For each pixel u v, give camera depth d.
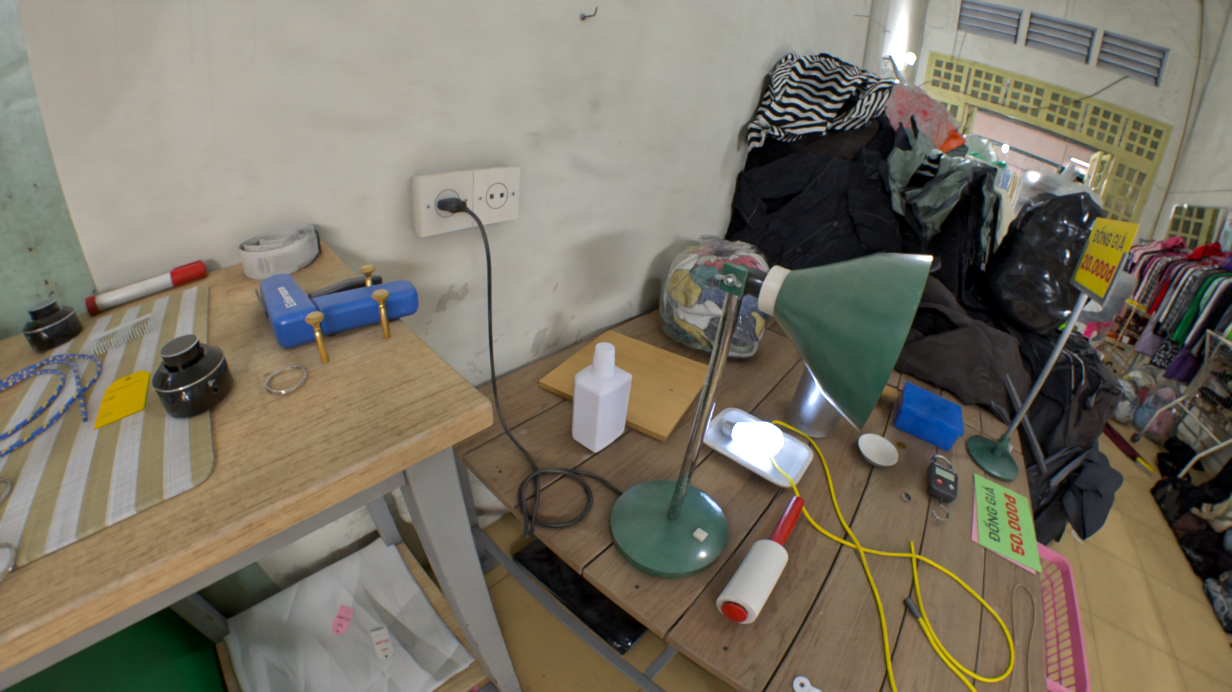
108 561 0.084
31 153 0.148
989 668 0.323
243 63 0.279
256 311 0.274
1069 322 0.524
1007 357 0.794
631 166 0.865
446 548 0.270
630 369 0.855
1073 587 0.549
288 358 0.228
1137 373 1.771
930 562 0.478
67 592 0.066
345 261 0.492
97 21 0.150
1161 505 1.005
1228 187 1.443
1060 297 0.734
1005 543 0.495
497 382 0.785
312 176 0.407
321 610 0.510
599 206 0.846
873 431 0.768
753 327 0.904
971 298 0.996
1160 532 0.894
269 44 0.291
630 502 0.548
